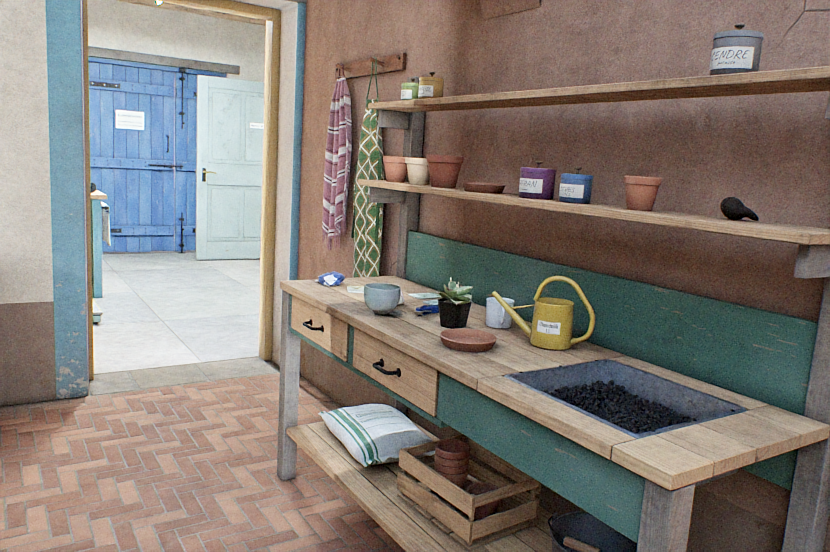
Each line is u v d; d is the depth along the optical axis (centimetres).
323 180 358.9
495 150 237.3
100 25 737.3
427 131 273.2
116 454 280.3
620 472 122.5
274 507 246.2
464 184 214.0
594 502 128.1
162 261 753.7
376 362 193.2
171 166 797.3
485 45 240.0
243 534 227.7
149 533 224.9
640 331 180.3
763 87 137.5
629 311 183.2
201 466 274.5
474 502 184.6
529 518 199.5
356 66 318.3
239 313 535.7
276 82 392.5
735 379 157.7
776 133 153.0
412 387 181.2
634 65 185.5
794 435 131.6
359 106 321.8
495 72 235.9
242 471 272.5
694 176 171.0
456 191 212.5
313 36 363.2
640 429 146.5
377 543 227.3
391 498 212.8
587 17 199.3
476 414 158.5
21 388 326.0
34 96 308.7
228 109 762.5
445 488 193.5
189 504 244.6
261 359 420.7
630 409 159.4
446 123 261.9
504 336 194.4
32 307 322.6
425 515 202.3
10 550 210.9
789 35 149.7
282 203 395.9
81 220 327.8
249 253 802.6
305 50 372.8
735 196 161.9
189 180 817.6
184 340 451.5
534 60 219.1
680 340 169.9
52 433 296.4
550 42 212.6
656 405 162.5
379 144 293.0
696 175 170.5
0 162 305.9
